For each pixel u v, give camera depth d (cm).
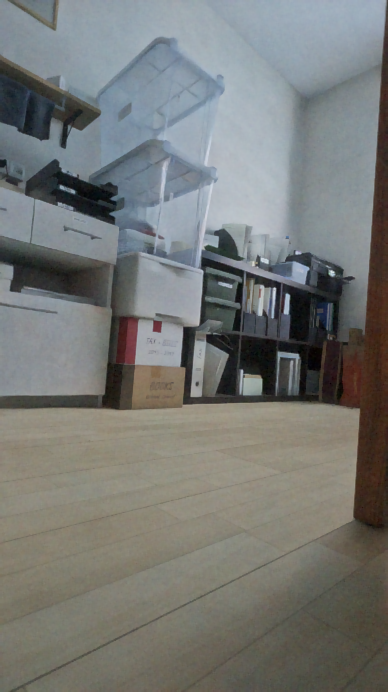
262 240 253.7
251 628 33.0
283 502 64.0
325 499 67.1
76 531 48.0
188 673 27.8
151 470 75.9
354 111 293.4
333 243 297.2
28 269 173.3
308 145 321.1
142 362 159.3
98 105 196.4
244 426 136.7
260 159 285.7
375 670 29.4
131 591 36.8
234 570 41.9
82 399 154.9
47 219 137.4
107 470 73.7
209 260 197.2
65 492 60.7
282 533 52.1
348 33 258.5
